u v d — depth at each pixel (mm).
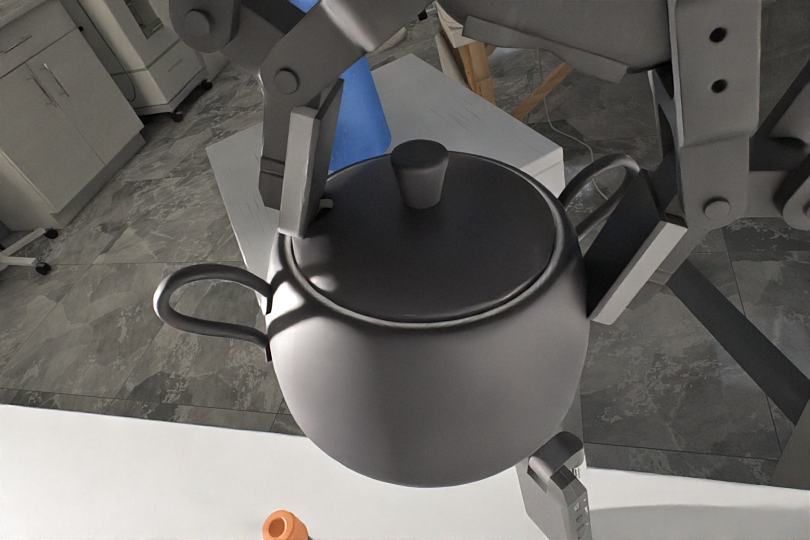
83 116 2629
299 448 363
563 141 2047
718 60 88
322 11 97
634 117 2040
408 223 130
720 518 271
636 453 1163
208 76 3506
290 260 134
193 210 2389
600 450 1187
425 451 128
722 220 113
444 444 126
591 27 93
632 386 1274
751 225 1527
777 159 113
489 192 141
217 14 100
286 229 134
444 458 130
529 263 125
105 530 356
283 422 1456
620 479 297
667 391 1244
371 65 3035
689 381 1247
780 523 263
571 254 132
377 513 318
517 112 1598
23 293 2259
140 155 2965
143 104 3104
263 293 136
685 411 1200
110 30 2787
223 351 1709
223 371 1647
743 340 1276
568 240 135
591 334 1405
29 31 2386
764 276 1396
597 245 146
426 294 118
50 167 2462
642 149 1892
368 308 118
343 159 585
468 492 313
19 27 2345
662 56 95
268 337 147
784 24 1377
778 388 1178
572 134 2064
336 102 127
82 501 377
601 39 94
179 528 343
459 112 623
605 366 1329
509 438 131
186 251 2170
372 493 327
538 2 92
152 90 3014
